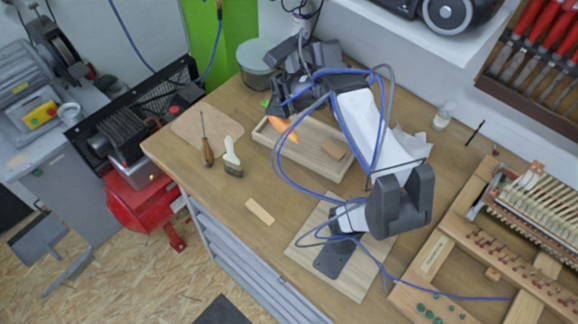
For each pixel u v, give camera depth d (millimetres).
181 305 1718
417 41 822
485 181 1060
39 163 1277
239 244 1172
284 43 766
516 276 894
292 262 934
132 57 1875
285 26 1505
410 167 563
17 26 1377
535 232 867
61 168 1389
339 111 617
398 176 573
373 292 898
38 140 1311
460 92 1145
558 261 933
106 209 1731
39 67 1197
